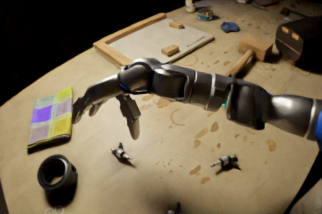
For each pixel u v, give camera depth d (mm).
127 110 378
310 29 599
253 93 295
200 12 1033
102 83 356
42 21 2258
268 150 471
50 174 485
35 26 2213
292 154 450
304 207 258
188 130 546
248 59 691
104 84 356
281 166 434
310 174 1171
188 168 471
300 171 414
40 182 427
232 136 515
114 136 560
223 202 403
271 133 503
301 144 463
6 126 641
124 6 3205
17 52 2188
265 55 696
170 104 618
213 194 419
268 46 685
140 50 820
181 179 454
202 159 482
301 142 467
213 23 973
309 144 458
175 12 1120
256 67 698
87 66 824
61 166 503
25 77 2249
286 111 271
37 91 758
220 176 446
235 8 1112
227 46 809
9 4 1781
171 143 524
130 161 501
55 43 2600
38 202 433
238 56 753
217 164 450
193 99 319
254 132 514
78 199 439
